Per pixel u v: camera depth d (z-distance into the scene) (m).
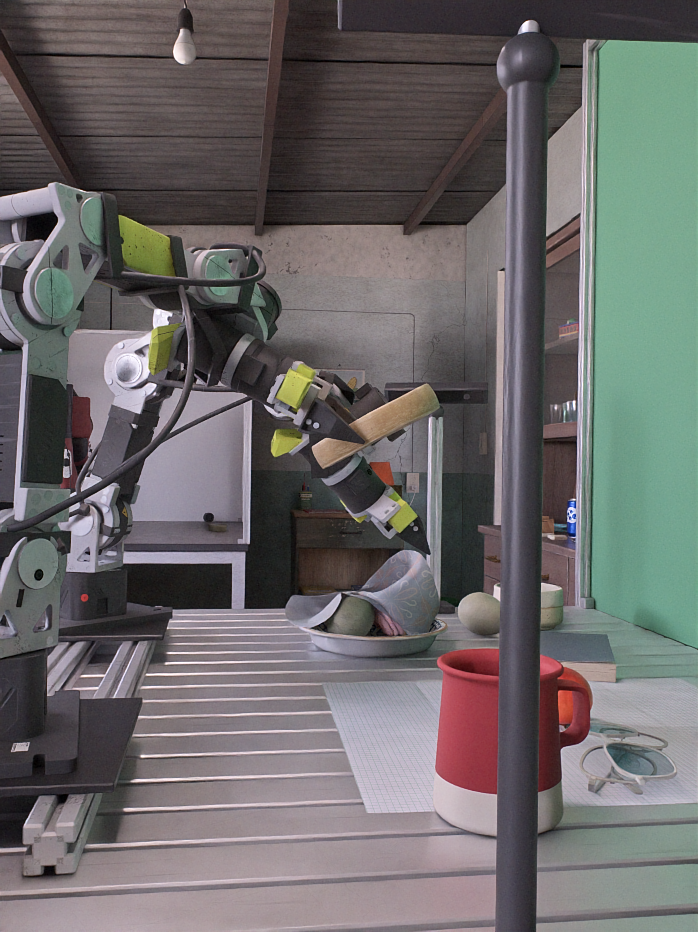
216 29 2.695
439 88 3.185
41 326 0.647
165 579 4.821
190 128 3.464
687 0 0.376
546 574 2.455
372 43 2.827
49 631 0.637
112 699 0.745
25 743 0.598
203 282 0.706
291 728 0.790
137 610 1.140
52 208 0.648
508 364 0.382
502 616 0.384
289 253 4.898
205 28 2.689
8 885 0.491
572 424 2.645
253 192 4.333
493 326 4.474
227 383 0.856
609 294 1.444
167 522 4.406
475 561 4.743
